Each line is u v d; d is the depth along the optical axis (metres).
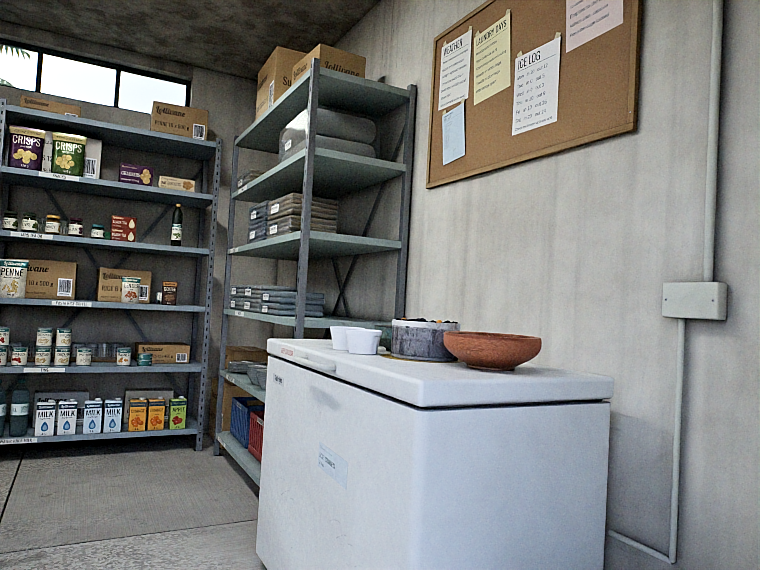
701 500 1.305
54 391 3.454
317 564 1.578
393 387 1.258
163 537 2.282
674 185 1.418
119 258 3.772
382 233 2.798
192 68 3.995
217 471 3.174
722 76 1.327
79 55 3.728
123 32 3.534
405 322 1.598
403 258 2.543
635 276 1.501
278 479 1.917
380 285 2.781
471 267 2.138
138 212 3.828
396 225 2.677
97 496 2.690
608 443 1.431
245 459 2.953
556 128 1.774
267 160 4.250
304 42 3.531
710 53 1.357
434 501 1.179
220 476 3.089
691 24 1.405
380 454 1.299
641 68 1.526
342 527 1.451
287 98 2.667
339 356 1.573
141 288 3.610
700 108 1.370
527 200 1.889
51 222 3.203
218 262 4.078
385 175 2.656
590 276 1.634
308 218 2.329
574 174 1.713
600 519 1.412
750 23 1.278
